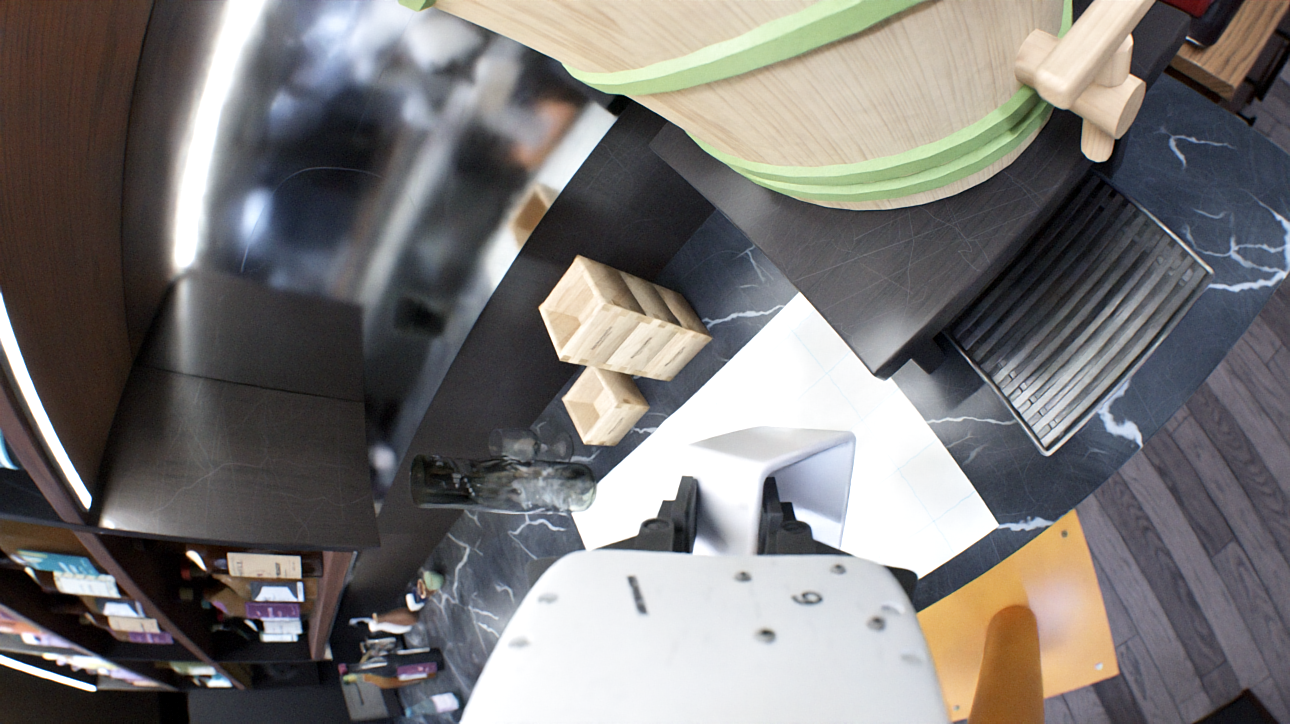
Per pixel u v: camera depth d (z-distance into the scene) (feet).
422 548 3.312
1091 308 0.810
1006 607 2.707
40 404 0.396
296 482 1.340
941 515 1.085
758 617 0.286
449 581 3.148
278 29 0.653
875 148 0.553
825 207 0.848
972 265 0.630
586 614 0.300
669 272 2.004
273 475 1.282
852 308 0.784
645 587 0.338
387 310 1.544
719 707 0.198
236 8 0.542
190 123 0.676
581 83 1.208
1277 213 0.386
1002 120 0.449
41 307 0.389
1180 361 0.638
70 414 0.551
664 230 1.864
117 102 0.454
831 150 0.585
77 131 0.353
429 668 3.031
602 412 2.110
